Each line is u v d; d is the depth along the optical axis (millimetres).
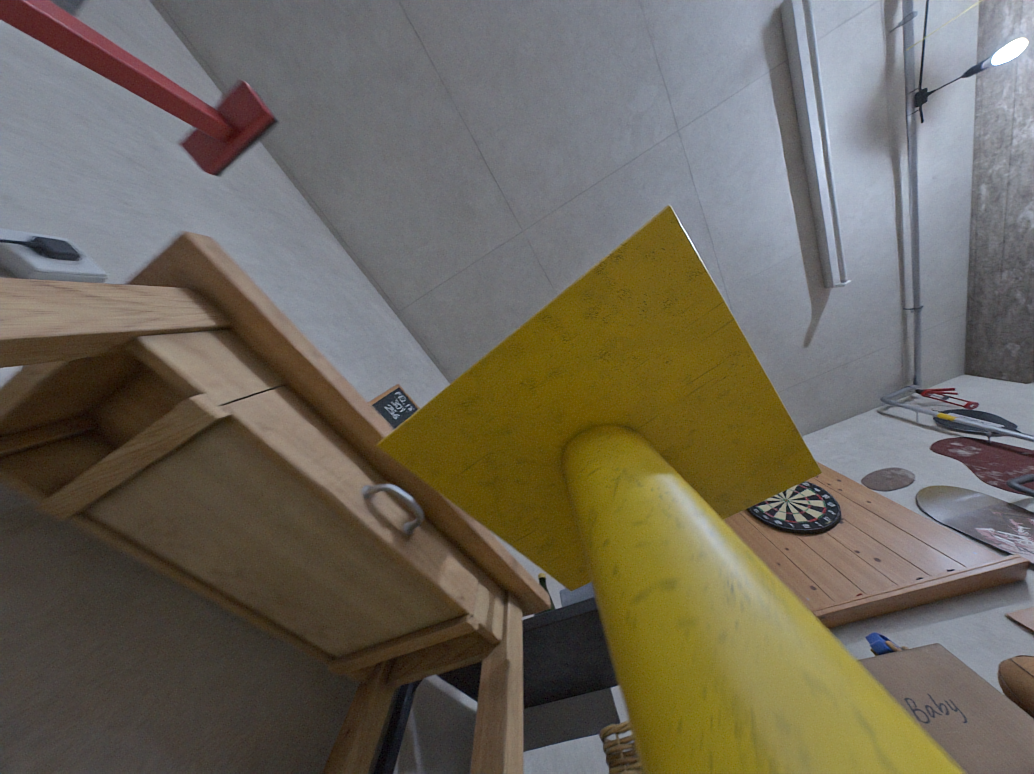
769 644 114
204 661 422
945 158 1412
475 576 486
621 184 1458
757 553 1560
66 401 323
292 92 1312
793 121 1353
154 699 370
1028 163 1283
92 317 224
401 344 1585
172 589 431
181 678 397
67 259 487
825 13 1206
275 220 1159
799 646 113
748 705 100
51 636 334
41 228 516
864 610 1177
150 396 367
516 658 454
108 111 758
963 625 1073
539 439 337
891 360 1853
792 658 109
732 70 1280
